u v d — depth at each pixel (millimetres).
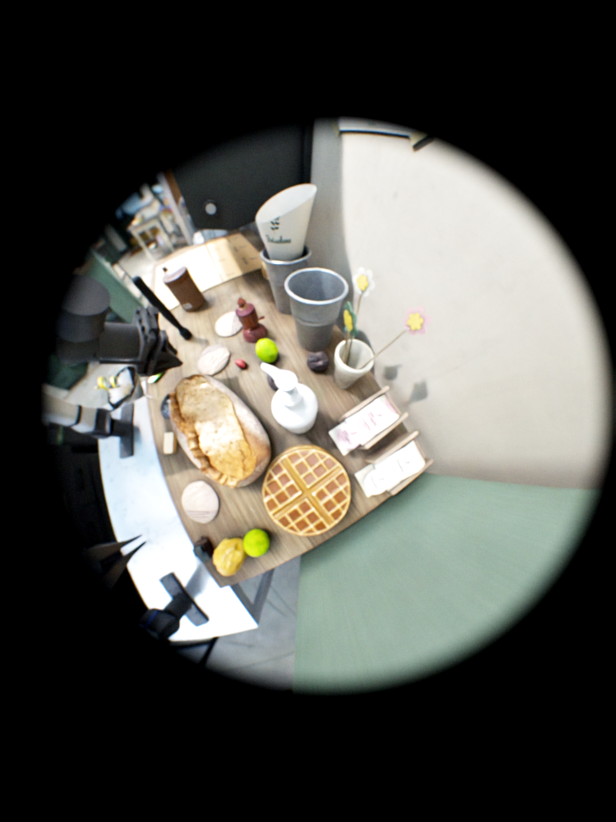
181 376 338
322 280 287
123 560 92
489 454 218
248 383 355
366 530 290
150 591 208
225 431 224
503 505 141
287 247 241
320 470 287
